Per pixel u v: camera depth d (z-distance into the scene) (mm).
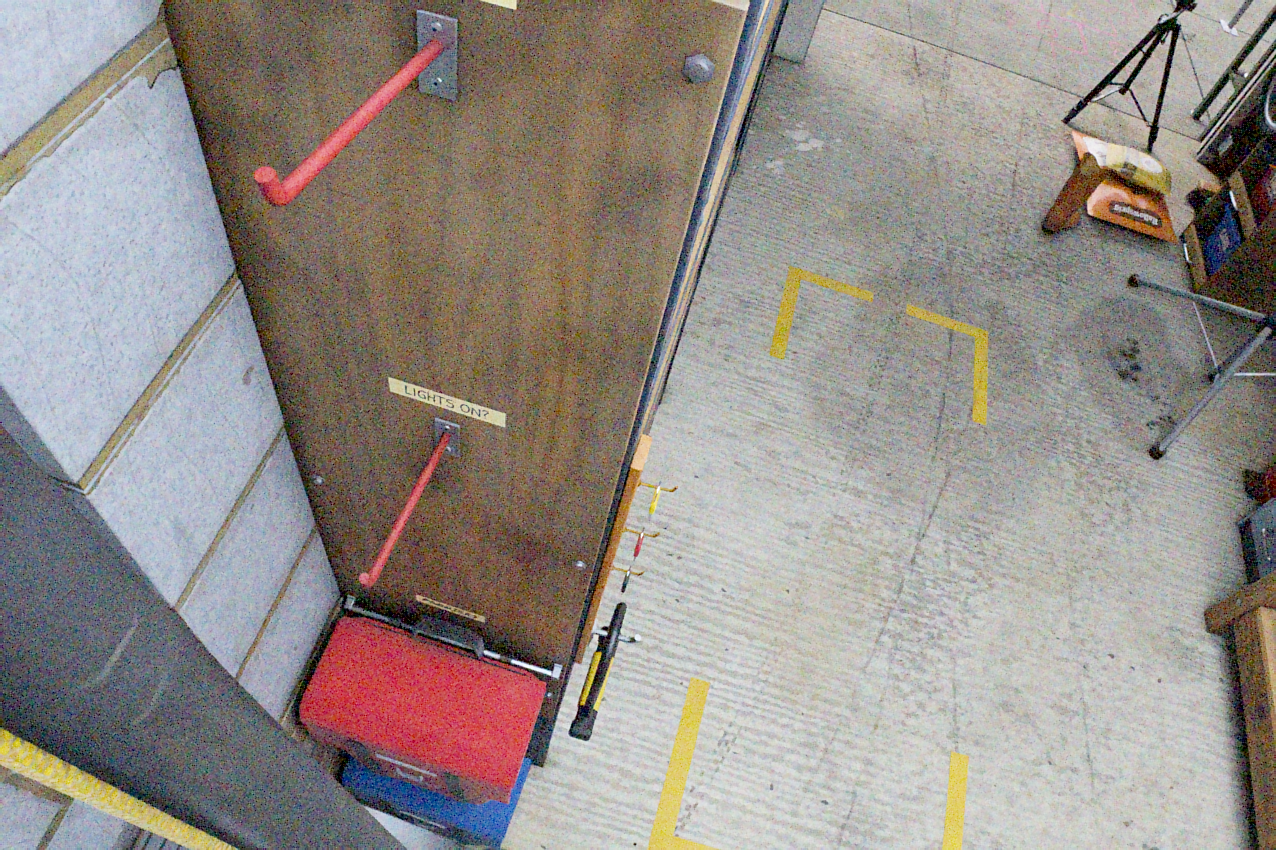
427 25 460
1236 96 3696
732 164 1711
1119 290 3141
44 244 454
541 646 1196
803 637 2146
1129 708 2174
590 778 1872
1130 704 2181
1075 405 2758
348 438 864
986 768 2025
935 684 2129
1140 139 3815
